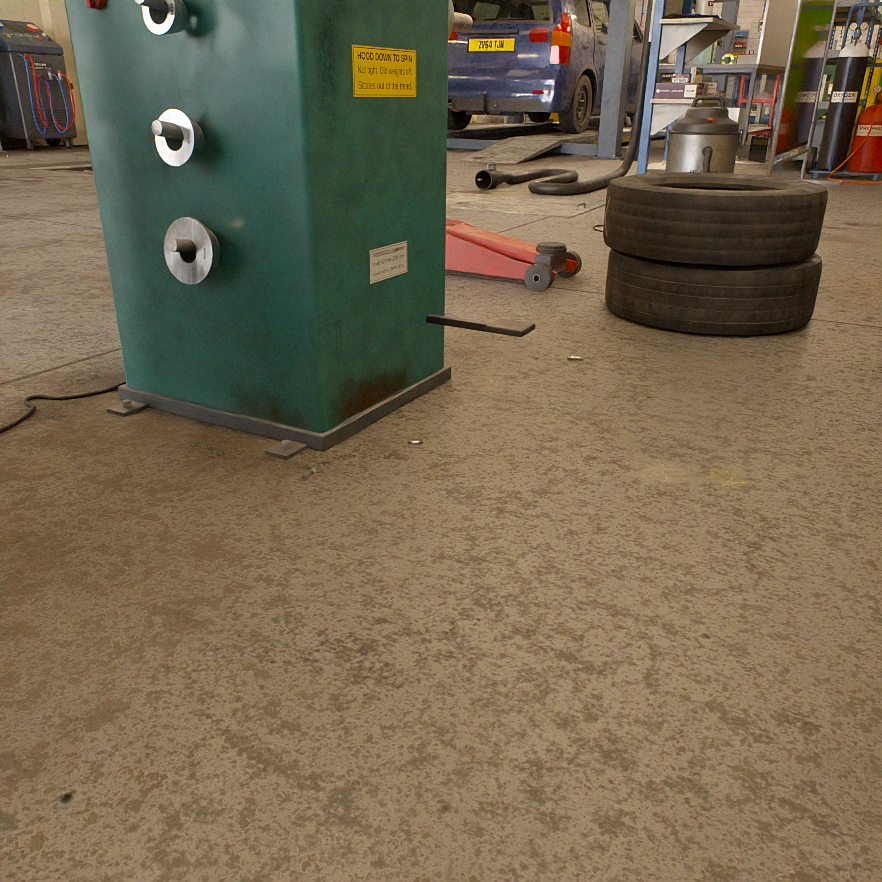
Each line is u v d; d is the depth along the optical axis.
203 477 1.359
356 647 0.950
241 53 1.265
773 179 2.382
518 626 0.991
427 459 1.436
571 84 8.505
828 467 1.428
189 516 1.235
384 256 1.517
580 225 3.979
